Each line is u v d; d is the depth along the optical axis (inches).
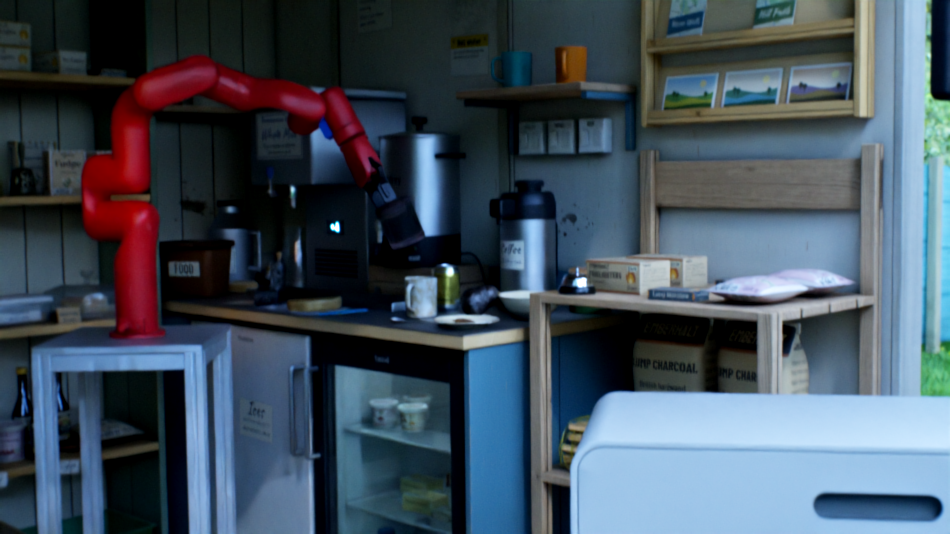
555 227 121.43
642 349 109.10
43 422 103.08
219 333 111.69
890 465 62.33
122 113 107.70
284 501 122.56
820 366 104.76
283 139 132.39
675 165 113.01
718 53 110.11
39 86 129.13
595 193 121.17
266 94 109.01
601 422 69.40
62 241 137.10
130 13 132.06
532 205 115.78
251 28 154.34
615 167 119.20
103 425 132.86
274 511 123.90
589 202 121.78
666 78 113.40
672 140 114.24
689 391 106.11
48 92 135.09
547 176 125.52
